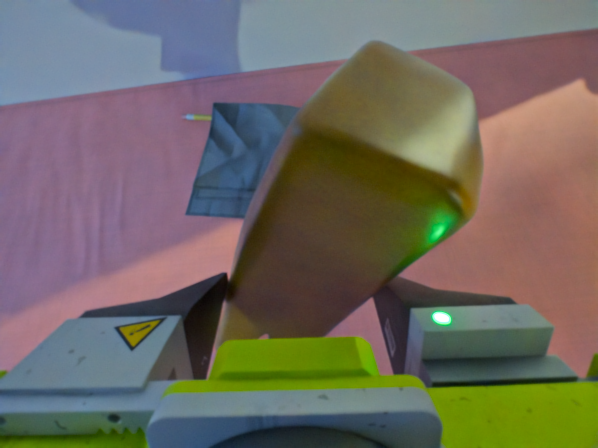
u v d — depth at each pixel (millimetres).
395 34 412
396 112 77
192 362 107
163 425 55
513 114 371
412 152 73
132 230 338
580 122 358
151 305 111
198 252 320
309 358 64
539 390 81
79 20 360
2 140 417
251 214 109
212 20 374
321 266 118
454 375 85
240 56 419
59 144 405
